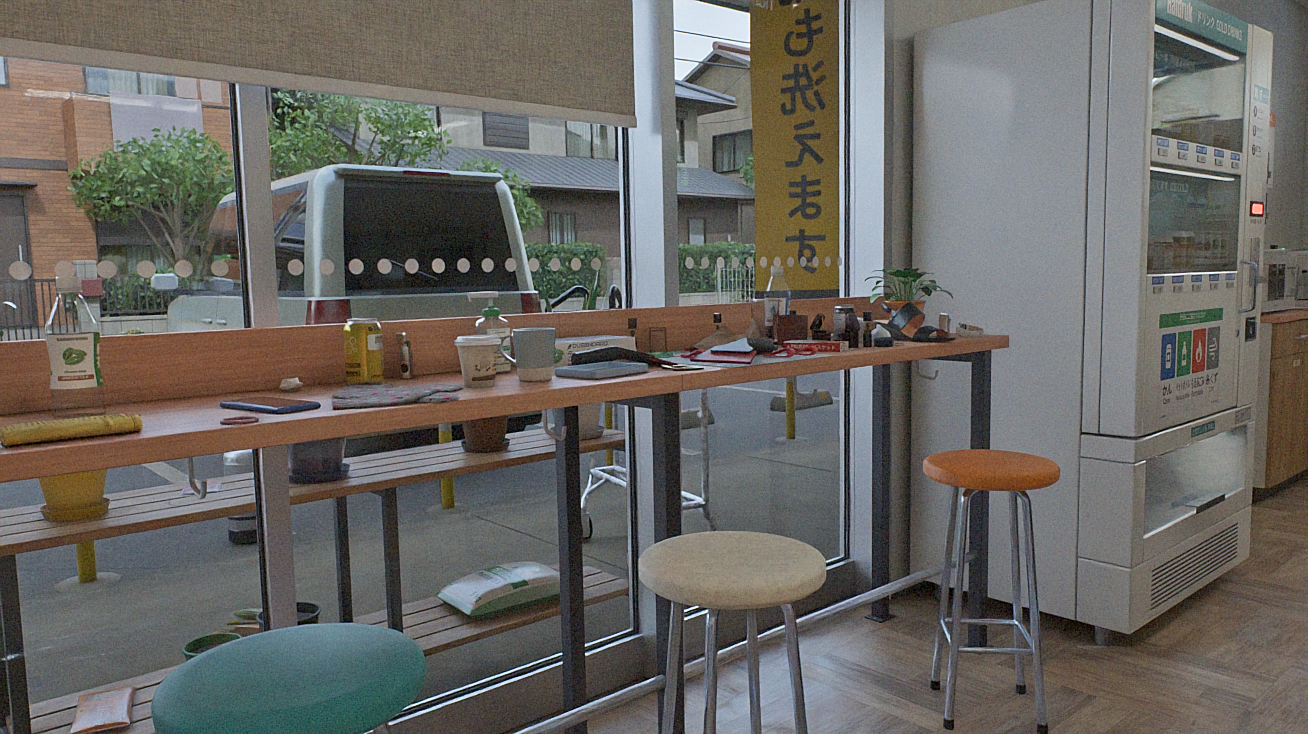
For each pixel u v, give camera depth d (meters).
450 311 5.159
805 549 1.534
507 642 2.770
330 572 3.472
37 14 1.488
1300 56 5.572
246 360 1.619
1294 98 5.546
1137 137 2.427
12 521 1.868
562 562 2.082
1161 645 2.646
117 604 3.173
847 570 3.083
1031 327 2.686
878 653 2.633
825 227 3.381
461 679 2.521
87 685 2.534
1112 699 2.324
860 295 2.998
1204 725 2.184
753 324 2.199
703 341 2.131
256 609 2.915
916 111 2.913
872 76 2.897
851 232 3.004
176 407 1.435
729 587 1.380
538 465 5.374
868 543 3.053
